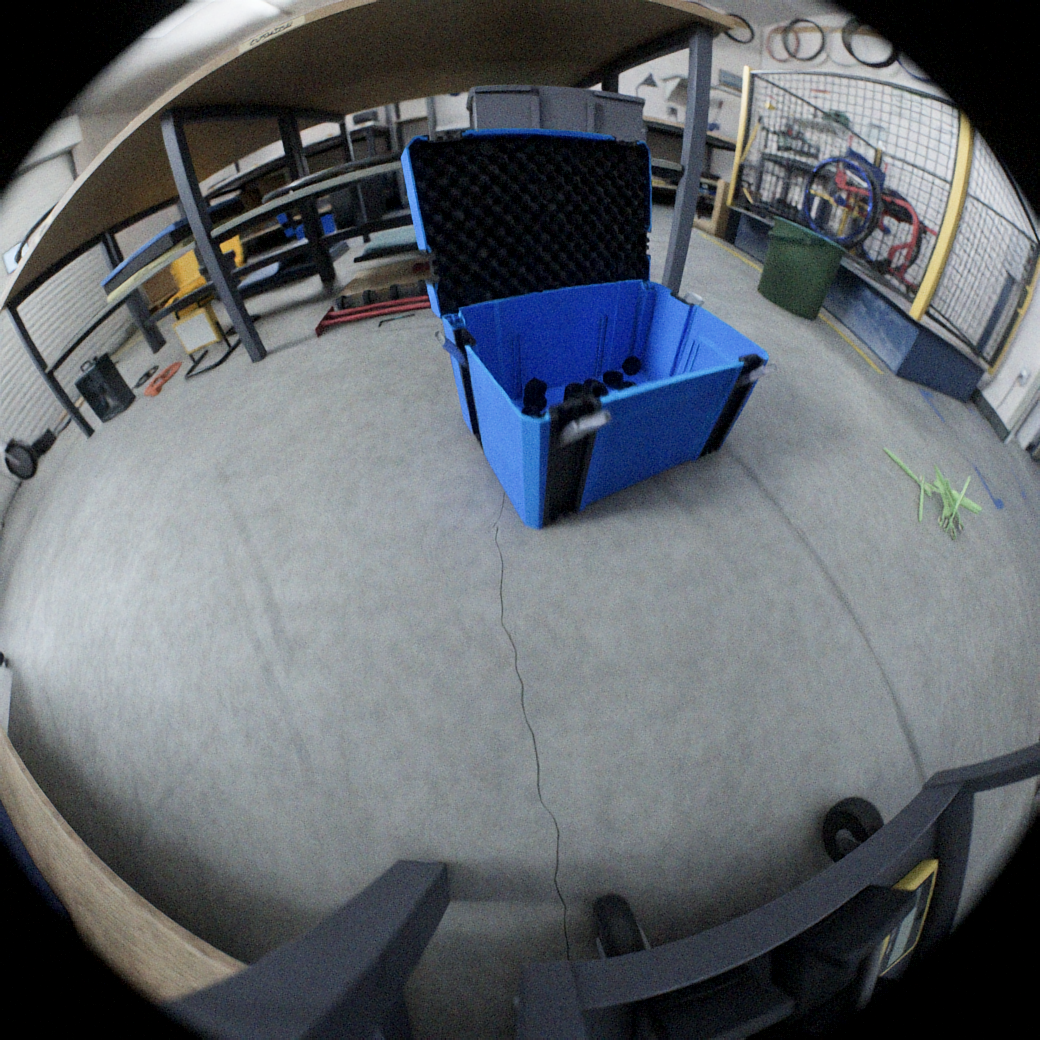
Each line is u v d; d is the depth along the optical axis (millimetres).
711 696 333
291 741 316
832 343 836
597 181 388
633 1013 67
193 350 843
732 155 2039
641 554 438
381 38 268
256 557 456
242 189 1951
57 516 561
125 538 489
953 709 218
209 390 773
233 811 252
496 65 588
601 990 77
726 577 412
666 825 259
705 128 386
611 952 133
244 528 487
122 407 835
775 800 249
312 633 393
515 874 242
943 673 261
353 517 489
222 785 269
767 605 385
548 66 600
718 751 297
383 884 174
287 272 1270
